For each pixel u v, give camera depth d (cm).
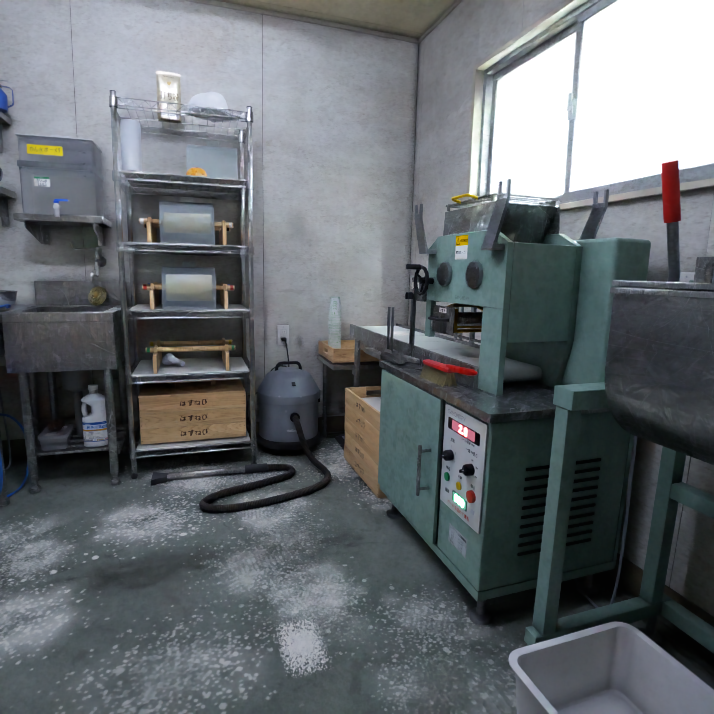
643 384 89.8
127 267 246.9
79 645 123.5
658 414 88.2
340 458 256.6
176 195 246.8
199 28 238.2
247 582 151.7
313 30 255.5
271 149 259.4
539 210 142.4
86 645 123.6
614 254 127.7
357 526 187.6
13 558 159.8
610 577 156.9
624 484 140.5
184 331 261.4
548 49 187.6
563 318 140.0
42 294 233.0
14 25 213.9
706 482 126.0
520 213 141.3
